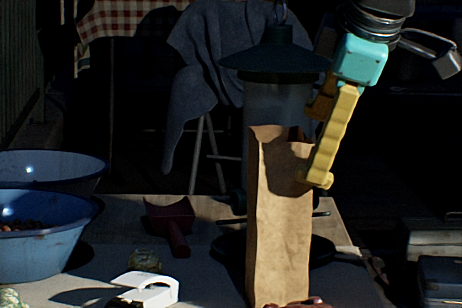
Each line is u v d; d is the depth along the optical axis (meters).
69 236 1.620
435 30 10.527
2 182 1.806
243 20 4.672
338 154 6.125
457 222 4.287
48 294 1.587
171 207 1.936
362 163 5.949
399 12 1.367
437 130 6.739
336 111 1.415
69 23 7.539
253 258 1.519
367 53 1.379
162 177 5.602
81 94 7.405
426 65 8.973
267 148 1.479
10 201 1.768
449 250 4.193
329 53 1.424
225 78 4.720
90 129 6.577
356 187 5.500
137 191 5.356
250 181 1.561
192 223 1.844
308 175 1.454
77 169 1.991
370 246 4.646
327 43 1.417
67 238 1.619
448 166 5.925
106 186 5.427
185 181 5.542
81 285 1.624
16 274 1.608
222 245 1.778
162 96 7.550
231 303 1.570
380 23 1.376
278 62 1.657
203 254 1.766
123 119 6.462
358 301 1.587
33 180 1.999
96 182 1.893
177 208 1.922
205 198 2.064
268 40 1.699
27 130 5.843
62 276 1.658
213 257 1.753
